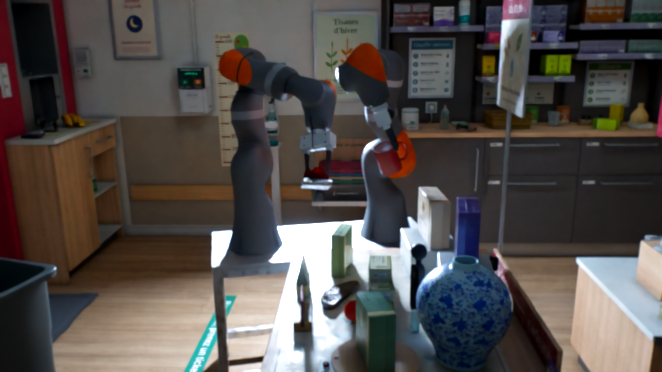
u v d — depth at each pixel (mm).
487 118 3877
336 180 3973
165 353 2816
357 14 3964
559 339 2889
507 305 1244
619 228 3811
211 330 3027
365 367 1244
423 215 1848
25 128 3600
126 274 3758
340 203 3978
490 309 1215
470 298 1218
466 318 1210
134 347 2874
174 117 4234
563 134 3657
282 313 1586
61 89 4035
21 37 3946
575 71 3975
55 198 3470
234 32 4051
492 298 1225
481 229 3862
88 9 4062
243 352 2814
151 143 4295
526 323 1455
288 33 4035
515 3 1690
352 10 3973
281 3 3985
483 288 1232
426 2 3906
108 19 4073
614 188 3743
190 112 4058
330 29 4000
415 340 1436
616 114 3869
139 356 2793
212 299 3384
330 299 1636
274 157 4132
